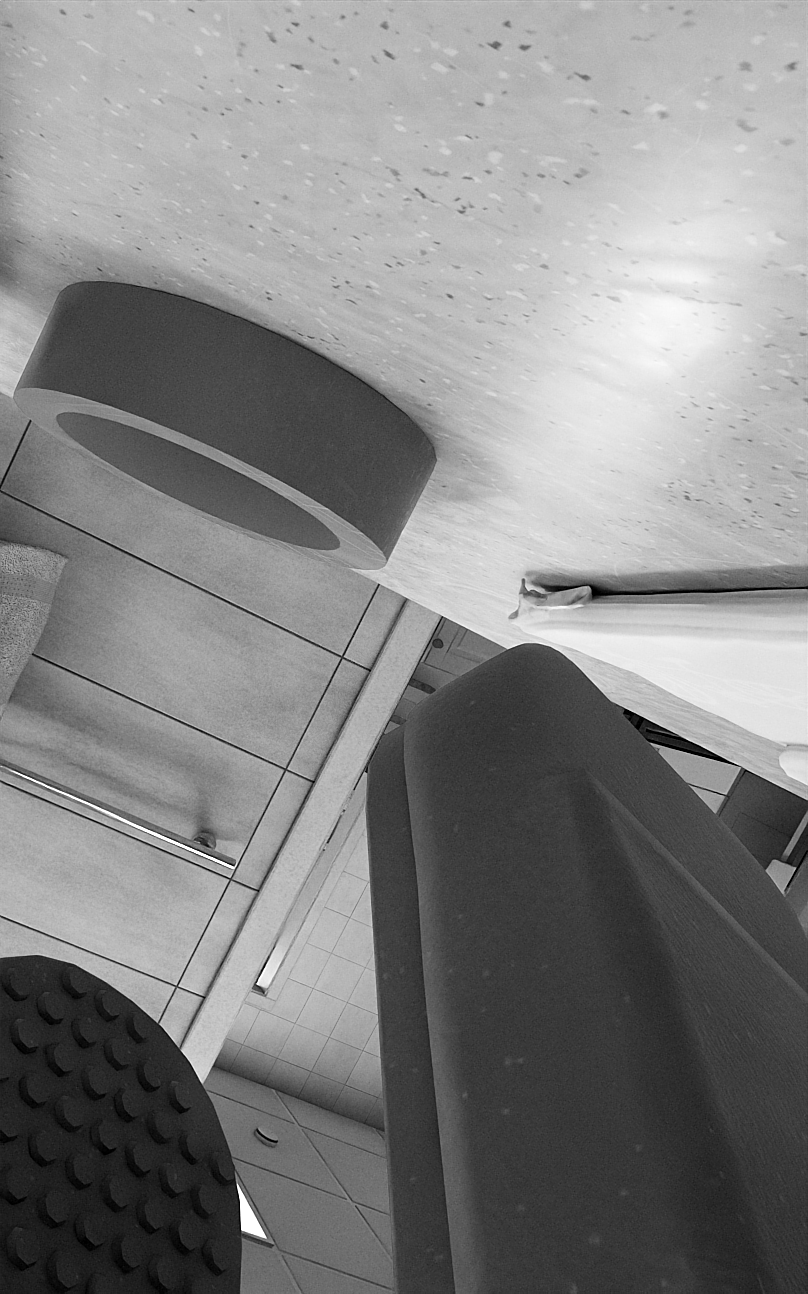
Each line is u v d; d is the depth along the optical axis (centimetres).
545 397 18.4
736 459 17.4
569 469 21.3
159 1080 10.2
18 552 152.8
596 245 13.2
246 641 169.4
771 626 21.9
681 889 5.2
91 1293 8.5
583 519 24.0
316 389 21.5
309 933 530.7
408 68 11.6
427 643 173.7
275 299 19.6
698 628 24.4
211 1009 178.4
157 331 21.9
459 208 13.8
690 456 18.1
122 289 22.5
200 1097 10.6
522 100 11.2
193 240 18.7
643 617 26.4
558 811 5.1
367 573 43.7
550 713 6.0
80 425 28.1
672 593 26.1
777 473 17.2
